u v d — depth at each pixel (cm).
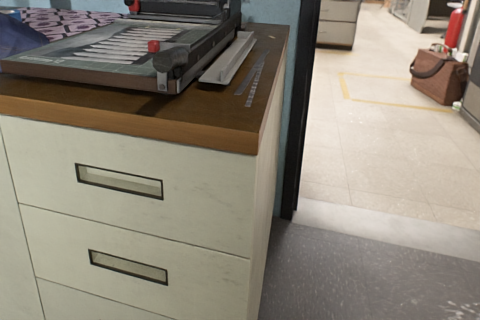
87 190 45.2
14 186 49.4
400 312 87.5
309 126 185.0
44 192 47.7
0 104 44.0
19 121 44.4
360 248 106.7
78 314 55.5
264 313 86.4
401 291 93.1
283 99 104.1
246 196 38.5
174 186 40.9
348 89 240.3
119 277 49.4
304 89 100.3
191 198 40.8
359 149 163.3
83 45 56.9
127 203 44.0
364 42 383.8
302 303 89.2
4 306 61.0
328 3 330.4
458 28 238.8
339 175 143.0
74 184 45.5
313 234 111.8
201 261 43.8
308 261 101.7
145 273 48.6
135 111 39.3
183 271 45.4
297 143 106.8
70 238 49.5
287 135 107.8
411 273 98.6
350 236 111.3
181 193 41.0
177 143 39.0
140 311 50.8
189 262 44.5
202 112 39.4
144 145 40.0
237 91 45.8
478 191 135.0
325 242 108.7
